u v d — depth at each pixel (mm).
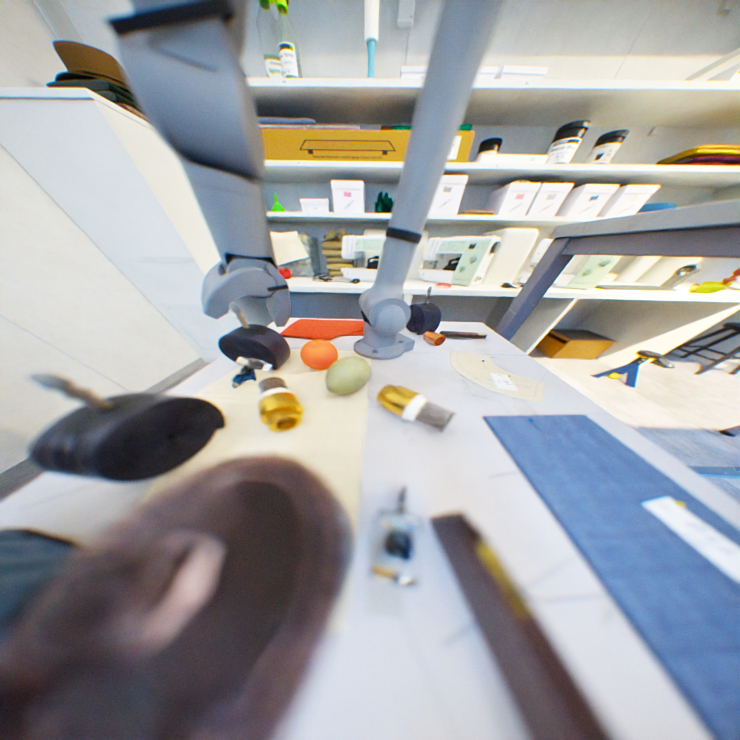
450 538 99
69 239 815
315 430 203
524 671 64
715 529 133
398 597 107
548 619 101
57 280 790
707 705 81
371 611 102
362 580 112
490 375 295
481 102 805
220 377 285
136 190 738
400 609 103
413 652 92
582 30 764
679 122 901
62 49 623
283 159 904
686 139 962
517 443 190
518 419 218
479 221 1104
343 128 837
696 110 825
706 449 899
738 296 969
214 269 254
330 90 760
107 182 723
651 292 1026
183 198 856
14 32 674
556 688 54
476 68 146
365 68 842
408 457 179
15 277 699
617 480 161
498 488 157
